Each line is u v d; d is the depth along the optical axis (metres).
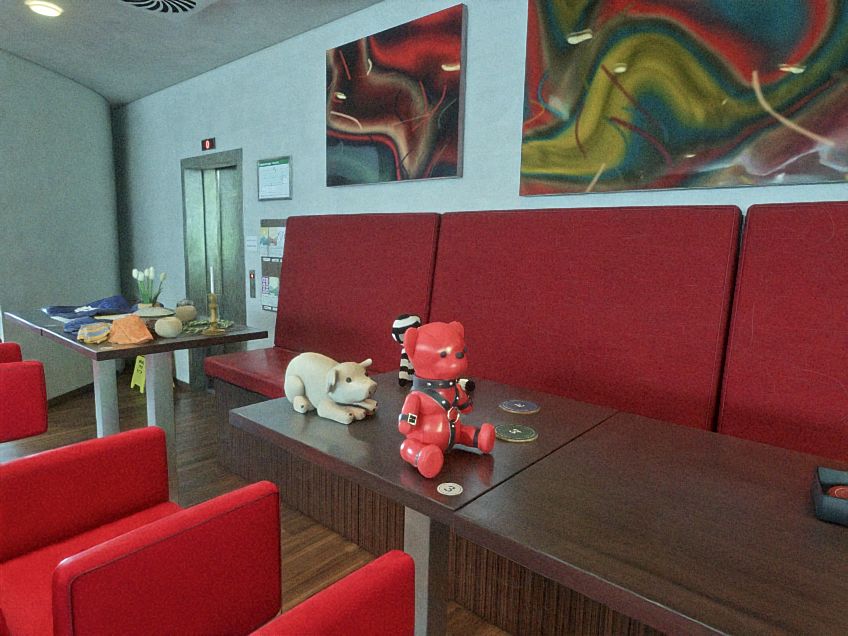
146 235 5.276
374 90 2.933
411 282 2.754
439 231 2.691
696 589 0.599
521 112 2.405
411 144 2.789
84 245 4.727
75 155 4.578
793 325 1.675
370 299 2.945
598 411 1.237
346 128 3.112
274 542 0.910
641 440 1.057
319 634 0.600
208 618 0.818
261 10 3.054
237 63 3.911
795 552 0.677
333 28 3.186
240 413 1.164
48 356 4.327
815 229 1.651
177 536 0.767
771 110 1.741
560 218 2.220
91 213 4.825
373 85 2.934
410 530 1.242
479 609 2.025
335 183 3.222
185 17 3.148
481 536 0.727
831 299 1.615
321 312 3.223
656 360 1.939
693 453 0.996
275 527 0.909
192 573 0.789
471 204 2.634
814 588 0.605
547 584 1.812
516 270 2.343
